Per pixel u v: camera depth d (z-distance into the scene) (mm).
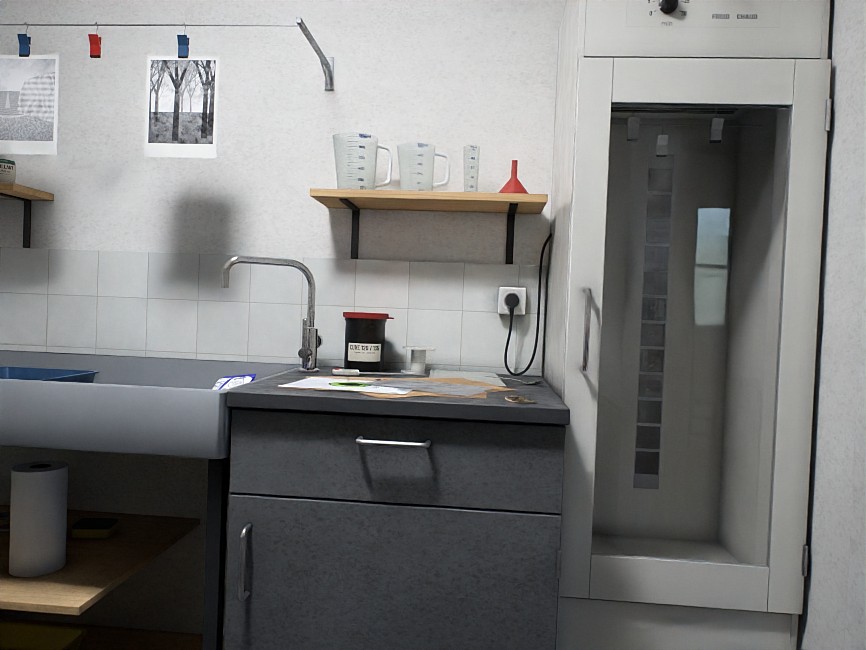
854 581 1137
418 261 1805
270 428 1250
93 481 1912
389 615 1236
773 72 1294
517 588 1214
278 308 1840
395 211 1824
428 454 1225
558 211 1580
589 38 1342
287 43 1842
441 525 1224
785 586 1308
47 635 1741
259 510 1254
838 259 1255
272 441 1250
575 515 1341
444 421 1222
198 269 1858
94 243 1900
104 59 1888
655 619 1350
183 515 1891
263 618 1257
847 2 1261
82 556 1555
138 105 1881
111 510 1909
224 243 1867
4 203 1921
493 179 1800
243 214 1861
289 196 1849
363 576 1239
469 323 1796
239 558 1259
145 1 1874
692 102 1308
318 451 1243
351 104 1829
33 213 1914
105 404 1254
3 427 1272
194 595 1892
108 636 1831
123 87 1884
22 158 1914
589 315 1293
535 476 1209
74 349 1893
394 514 1232
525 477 1211
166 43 1871
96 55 1574
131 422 1250
